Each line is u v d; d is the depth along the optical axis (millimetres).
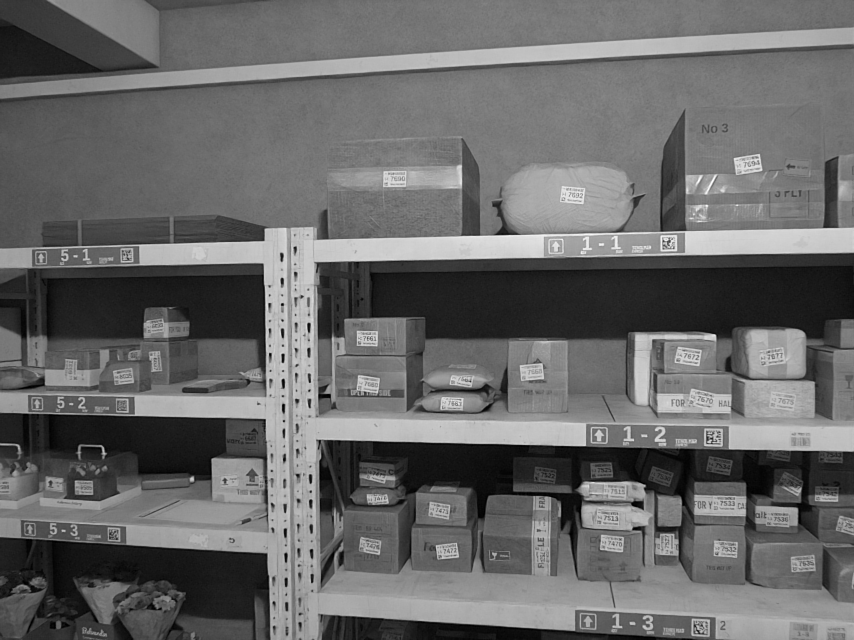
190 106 2598
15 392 2065
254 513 2107
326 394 2536
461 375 1957
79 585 2346
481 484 2451
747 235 1704
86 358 2076
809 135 1722
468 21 2421
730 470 1939
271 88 2545
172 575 2654
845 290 2241
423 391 2477
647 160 2334
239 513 2105
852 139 2227
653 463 2050
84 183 2678
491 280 2429
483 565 2103
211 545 1956
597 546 1971
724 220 1762
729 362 2306
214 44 2577
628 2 2332
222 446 2608
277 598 1927
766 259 2232
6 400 2053
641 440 1753
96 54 2468
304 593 1915
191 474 2631
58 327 2710
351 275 2379
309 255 1887
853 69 2221
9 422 2634
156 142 2624
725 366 2308
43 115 2701
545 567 2002
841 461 1924
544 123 2387
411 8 2453
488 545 1994
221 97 2577
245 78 2518
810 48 2223
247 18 2554
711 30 2290
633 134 2339
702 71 2298
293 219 2542
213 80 2538
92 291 2682
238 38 2561
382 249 1855
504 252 1803
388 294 2490
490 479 2445
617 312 2362
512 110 2404
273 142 2548
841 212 1732
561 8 2368
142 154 2635
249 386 2195
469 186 2021
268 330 1929
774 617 1722
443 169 1886
